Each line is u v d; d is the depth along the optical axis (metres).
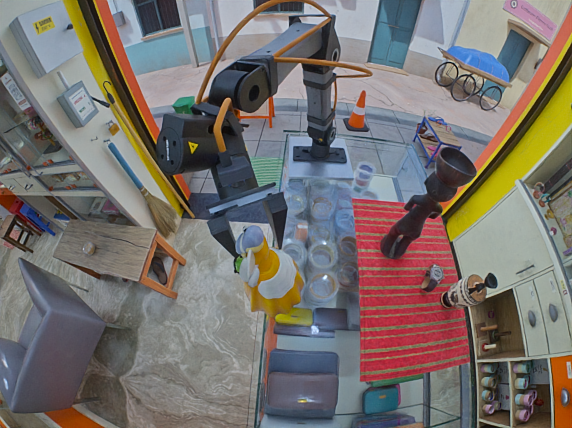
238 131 0.265
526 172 0.791
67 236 1.046
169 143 0.209
